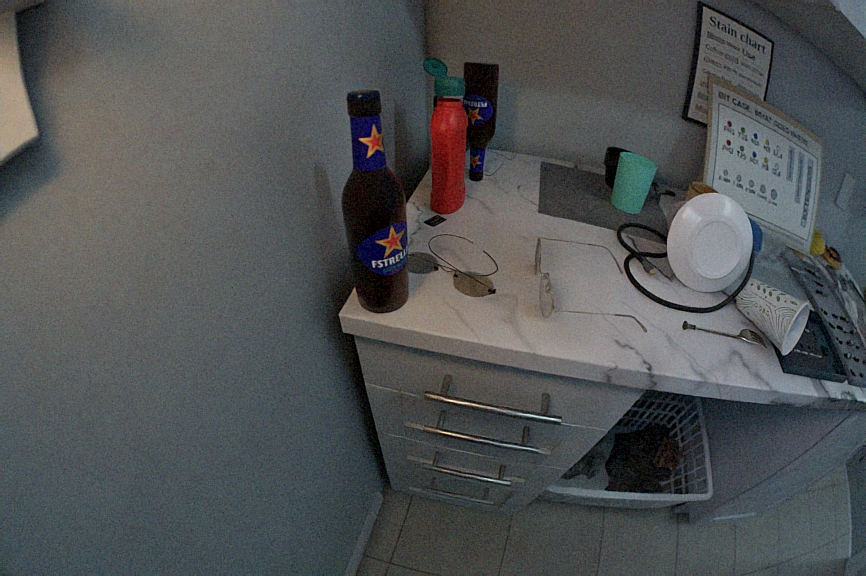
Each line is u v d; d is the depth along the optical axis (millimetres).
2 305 83
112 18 91
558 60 558
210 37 163
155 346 190
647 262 407
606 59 515
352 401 598
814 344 252
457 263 436
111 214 142
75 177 113
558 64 565
